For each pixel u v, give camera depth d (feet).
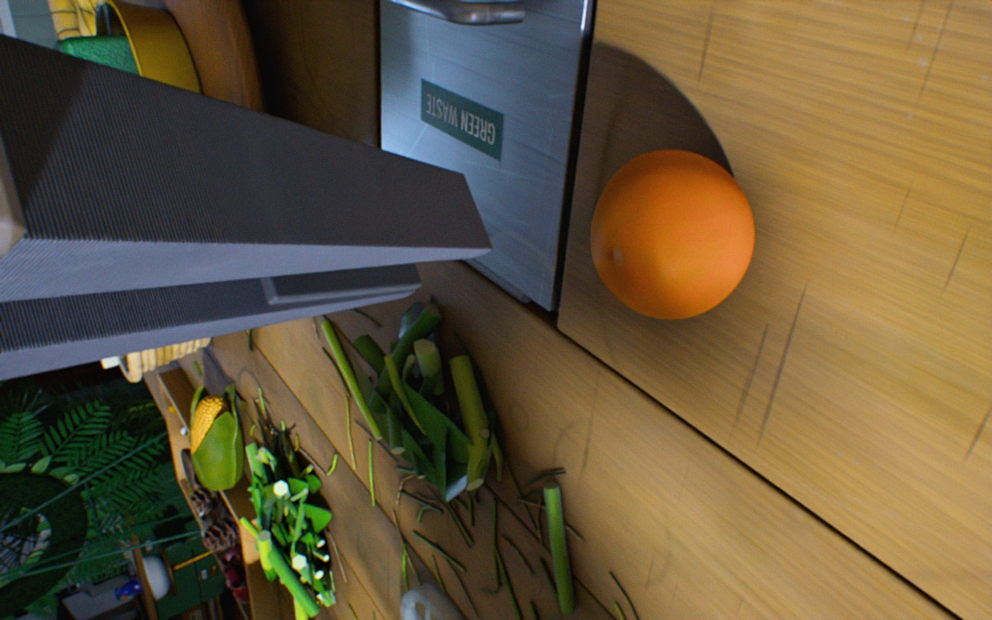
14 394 12.087
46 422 10.337
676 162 0.707
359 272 0.377
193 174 0.222
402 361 1.405
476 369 1.332
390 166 0.329
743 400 0.851
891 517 0.735
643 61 0.847
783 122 0.724
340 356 1.823
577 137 0.994
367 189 0.304
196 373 3.483
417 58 1.242
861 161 0.671
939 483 0.686
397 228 0.312
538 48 0.992
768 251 0.774
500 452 1.309
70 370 12.571
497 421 1.311
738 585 0.930
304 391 2.192
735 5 0.735
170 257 0.215
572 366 1.098
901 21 0.615
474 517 1.485
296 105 1.707
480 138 1.149
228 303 0.315
